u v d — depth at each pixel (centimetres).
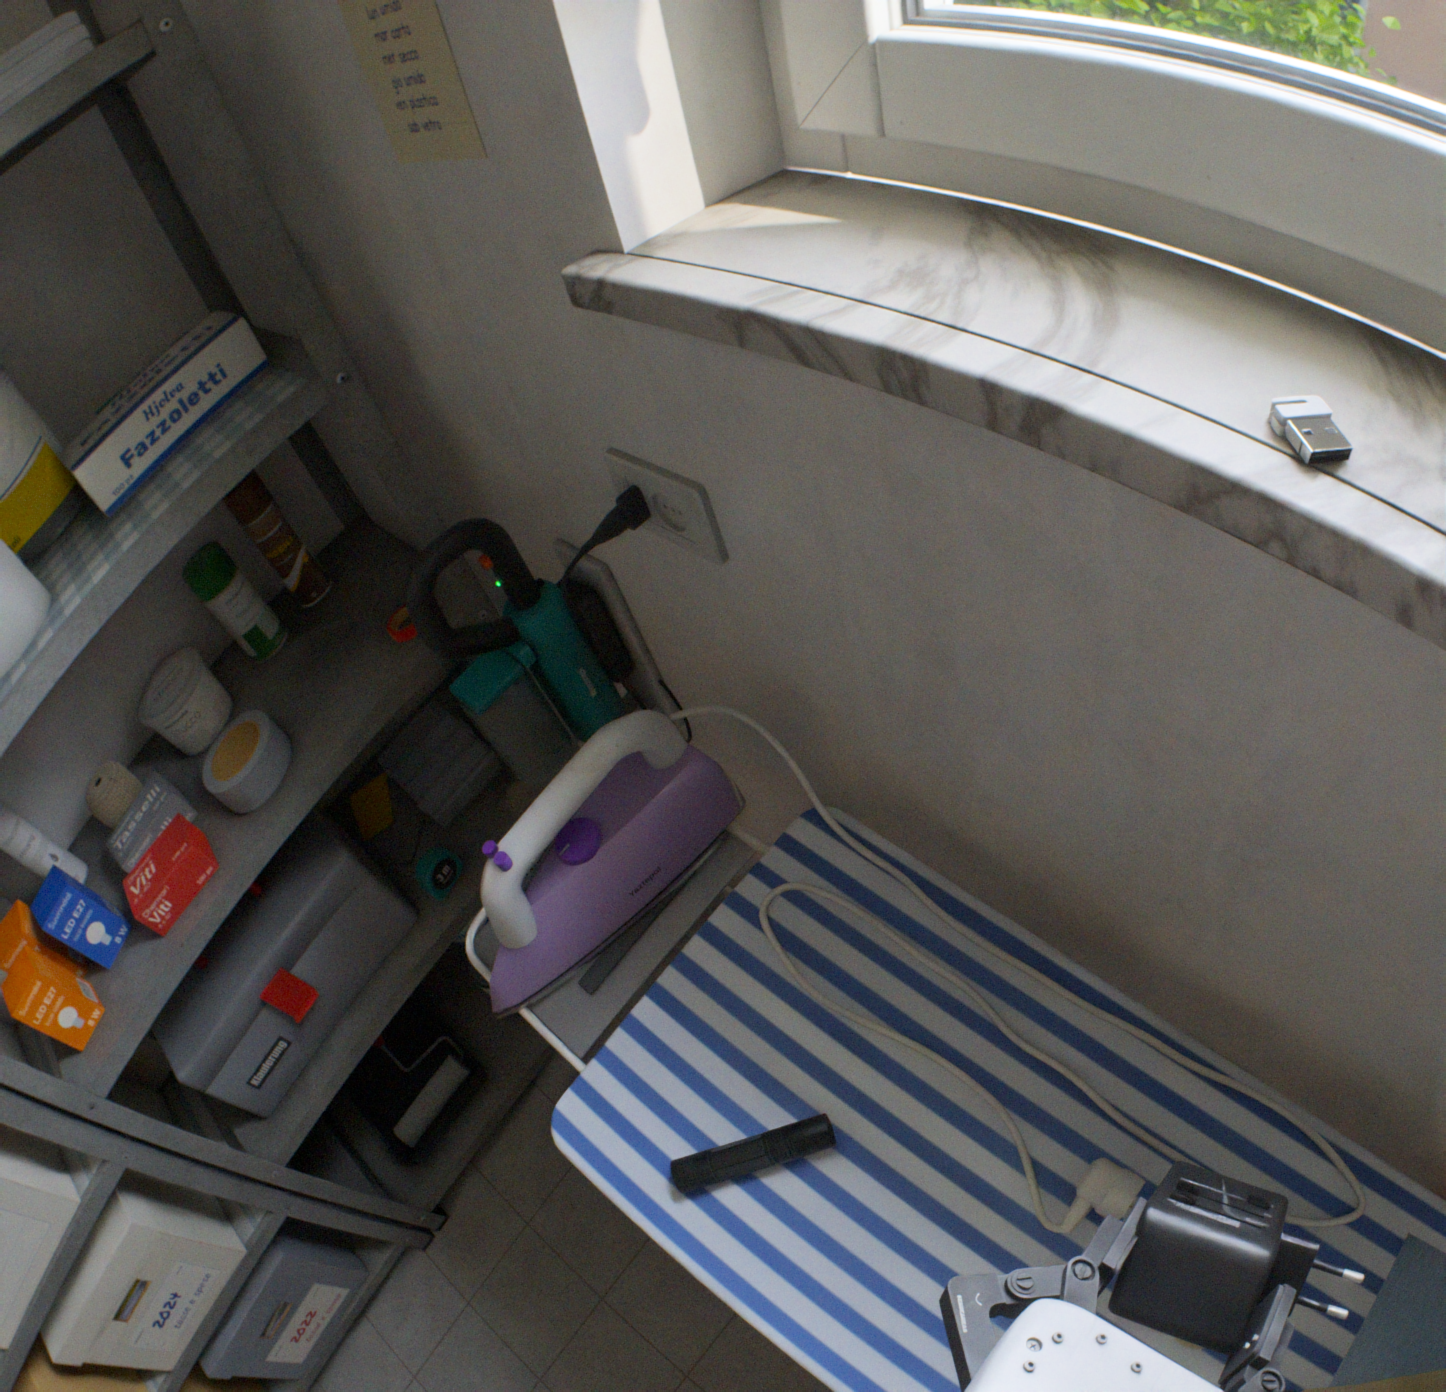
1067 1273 31.4
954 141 36.8
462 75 32.9
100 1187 73.9
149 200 50.0
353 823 124.3
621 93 33.5
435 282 54.5
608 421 58.6
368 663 90.8
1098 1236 33.8
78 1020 69.7
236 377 60.6
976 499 44.3
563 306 49.1
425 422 79.8
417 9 28.6
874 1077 67.9
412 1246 140.4
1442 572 28.3
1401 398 32.8
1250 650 41.3
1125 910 72.0
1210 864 58.7
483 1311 140.3
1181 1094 66.7
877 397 41.8
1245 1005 71.8
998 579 48.7
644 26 31.1
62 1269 70.0
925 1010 69.9
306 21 31.4
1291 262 35.2
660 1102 67.3
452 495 93.2
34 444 49.1
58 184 39.6
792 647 71.2
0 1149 62.6
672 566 72.5
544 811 64.1
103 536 54.5
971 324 35.0
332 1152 143.1
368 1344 136.4
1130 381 32.9
